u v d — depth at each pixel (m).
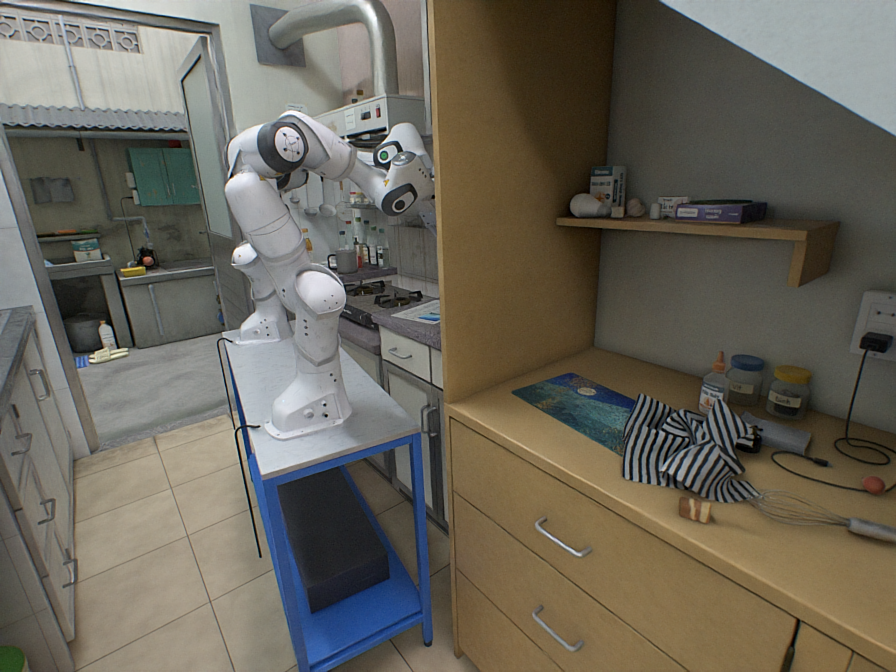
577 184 1.190
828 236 0.862
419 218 2.332
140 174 4.049
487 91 0.945
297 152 0.954
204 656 1.367
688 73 1.040
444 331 1.023
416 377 1.683
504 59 0.953
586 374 1.210
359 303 2.183
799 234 0.778
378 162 1.530
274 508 1.010
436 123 0.891
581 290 1.306
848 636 0.521
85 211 4.102
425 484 1.818
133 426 2.728
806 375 0.928
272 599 1.550
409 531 1.832
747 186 0.999
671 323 1.202
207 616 1.496
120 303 3.986
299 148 0.958
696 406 1.024
